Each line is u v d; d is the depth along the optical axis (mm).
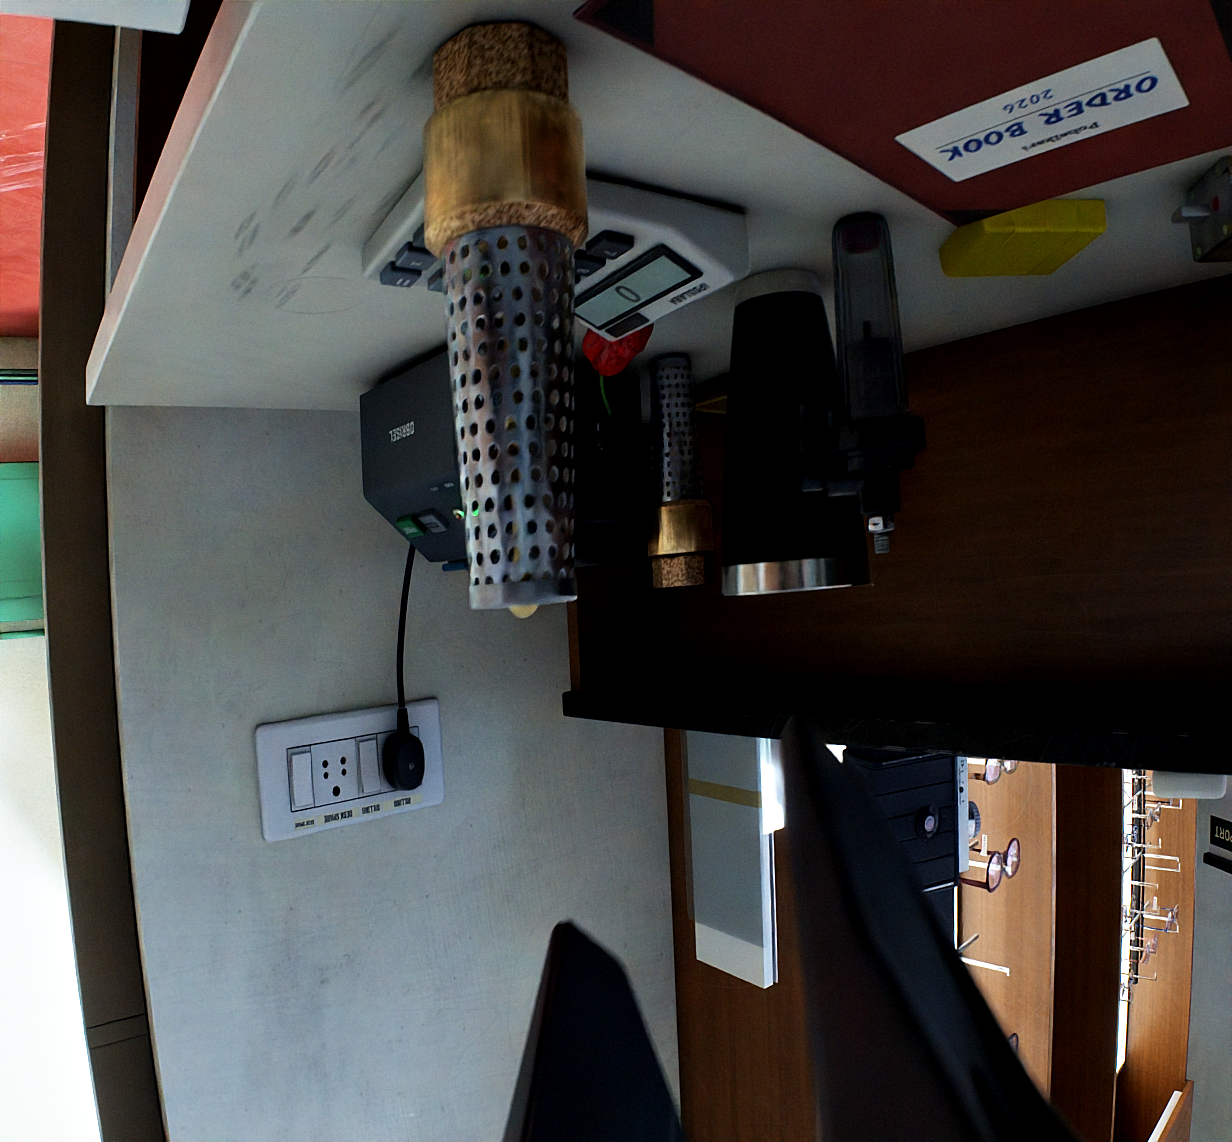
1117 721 466
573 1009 113
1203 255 358
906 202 391
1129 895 2170
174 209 324
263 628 771
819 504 462
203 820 727
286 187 324
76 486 697
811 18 216
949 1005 84
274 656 777
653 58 267
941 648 685
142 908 687
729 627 874
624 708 805
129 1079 701
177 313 442
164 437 715
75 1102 2870
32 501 2755
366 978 823
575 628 876
